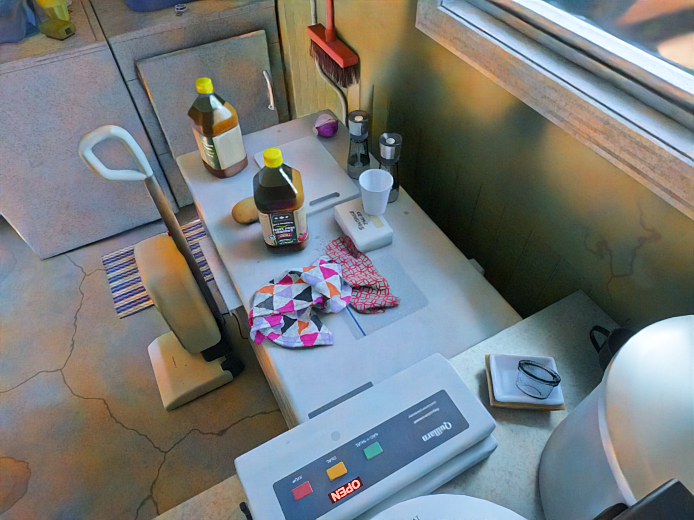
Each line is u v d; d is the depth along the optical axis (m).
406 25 1.142
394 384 0.740
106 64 1.716
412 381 0.736
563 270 0.978
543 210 0.962
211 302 1.598
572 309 0.917
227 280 1.067
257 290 0.995
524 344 0.869
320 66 1.561
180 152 2.120
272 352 0.925
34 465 1.606
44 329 1.959
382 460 0.658
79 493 1.546
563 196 0.897
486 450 0.702
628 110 0.730
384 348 0.925
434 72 1.114
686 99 0.676
